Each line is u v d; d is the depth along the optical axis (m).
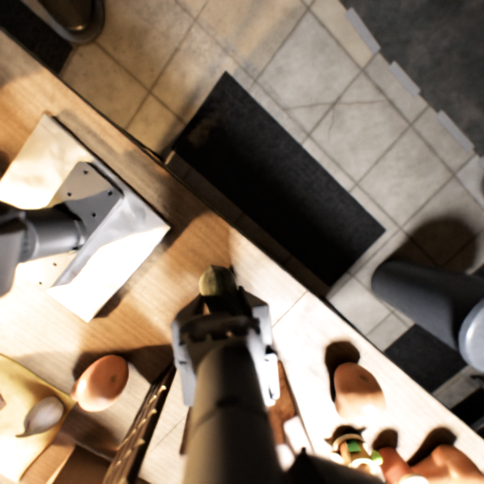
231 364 0.135
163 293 0.280
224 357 0.143
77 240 0.234
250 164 1.081
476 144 1.064
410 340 1.325
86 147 0.238
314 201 1.124
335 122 1.040
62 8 0.823
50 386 0.313
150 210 0.245
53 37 0.953
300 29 0.951
